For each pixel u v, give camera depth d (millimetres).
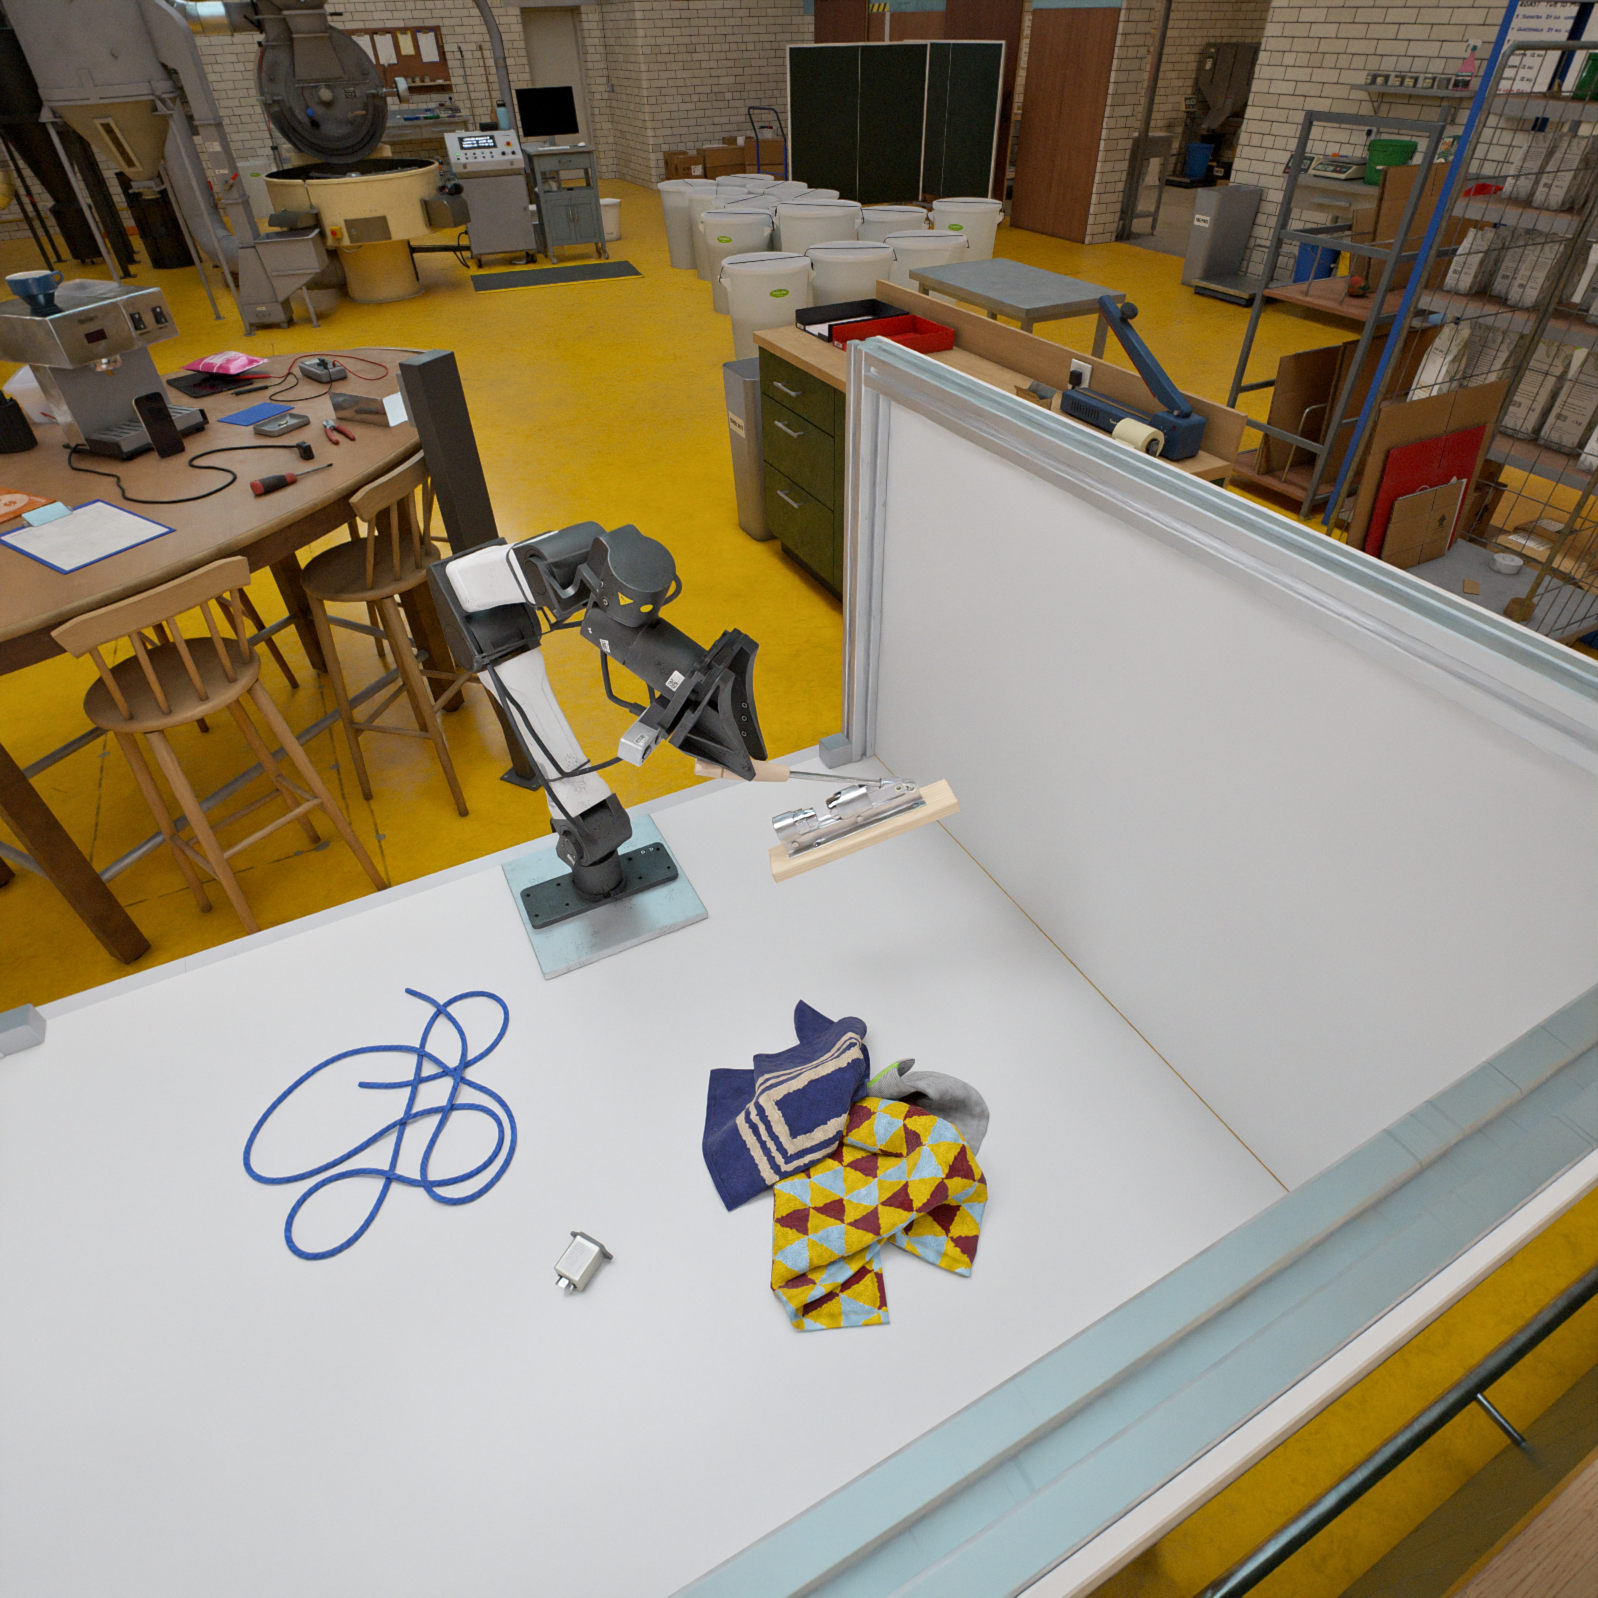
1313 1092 822
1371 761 666
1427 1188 299
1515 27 5524
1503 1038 640
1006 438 866
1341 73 6512
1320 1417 1512
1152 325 6733
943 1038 1034
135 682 1978
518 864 1238
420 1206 896
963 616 1084
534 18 12228
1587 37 5239
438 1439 746
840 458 3122
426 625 2870
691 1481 723
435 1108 968
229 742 3001
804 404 3230
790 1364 786
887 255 5646
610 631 800
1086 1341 258
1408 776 643
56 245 10458
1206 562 693
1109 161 8664
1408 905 676
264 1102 985
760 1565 222
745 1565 222
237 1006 1082
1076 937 1087
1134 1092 978
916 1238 852
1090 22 8203
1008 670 1038
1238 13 11630
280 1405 766
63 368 2126
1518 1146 299
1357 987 741
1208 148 11782
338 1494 718
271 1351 798
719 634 3464
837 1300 821
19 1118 972
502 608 1021
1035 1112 963
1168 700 830
